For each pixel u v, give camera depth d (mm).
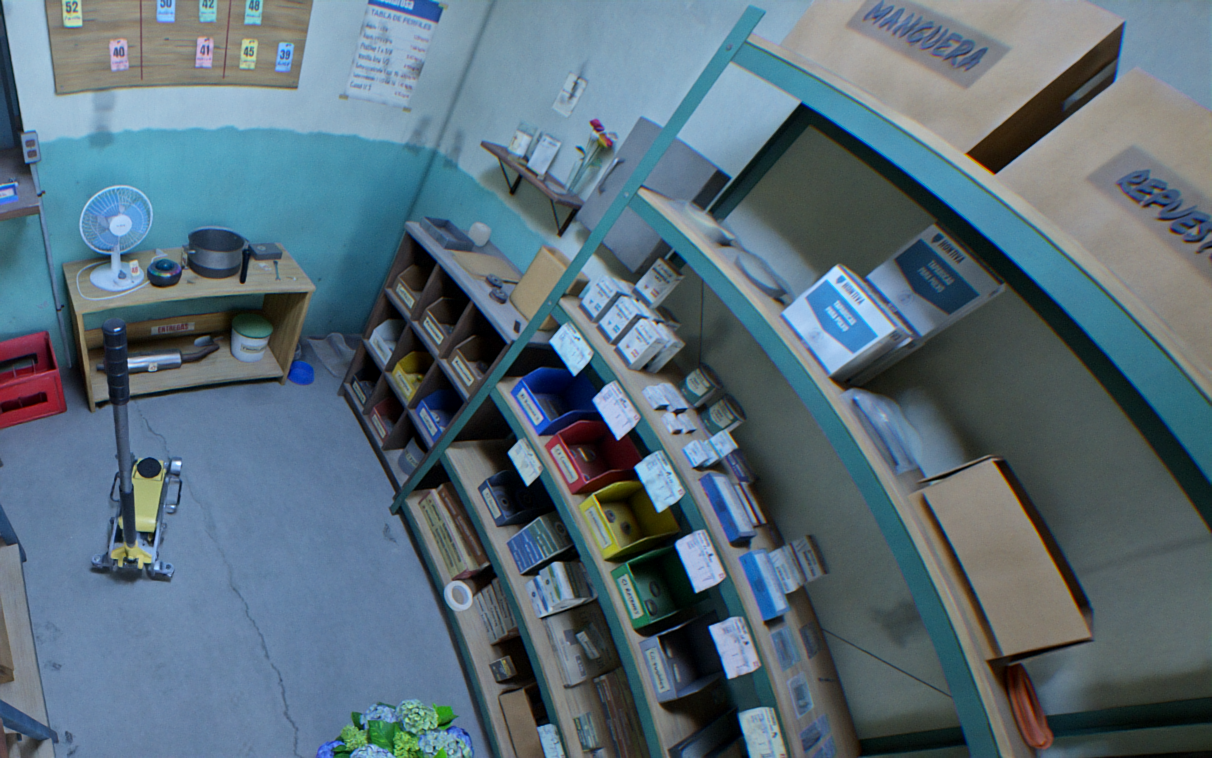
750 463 643
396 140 1168
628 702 1155
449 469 1473
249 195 1424
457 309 1340
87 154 1181
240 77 948
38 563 1856
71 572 1843
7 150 1308
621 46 432
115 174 1276
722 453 606
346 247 1693
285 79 953
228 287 1543
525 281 980
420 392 1535
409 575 1832
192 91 1000
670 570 916
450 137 1092
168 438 2018
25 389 1866
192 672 1731
